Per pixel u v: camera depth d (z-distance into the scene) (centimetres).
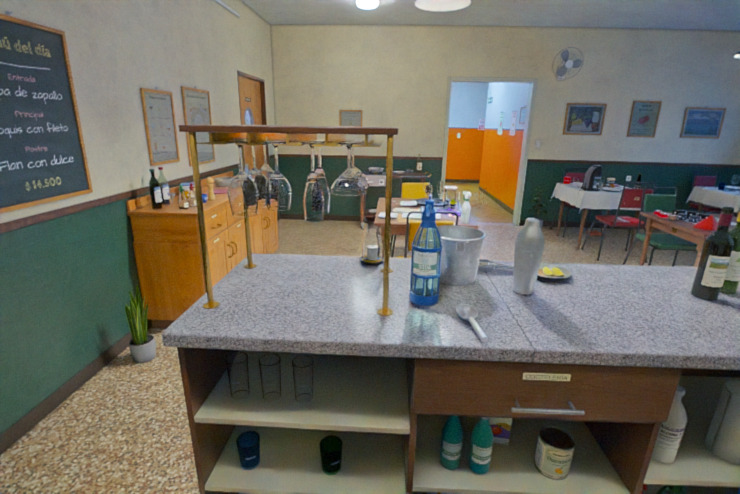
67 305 213.9
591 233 570.3
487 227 599.5
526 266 124.8
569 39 534.4
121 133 253.2
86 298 227.6
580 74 546.5
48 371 202.4
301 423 110.8
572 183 538.5
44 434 189.1
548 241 530.9
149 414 204.4
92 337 233.1
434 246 113.9
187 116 333.8
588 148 574.8
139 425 196.7
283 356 142.7
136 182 270.2
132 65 261.3
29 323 190.7
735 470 112.9
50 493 158.7
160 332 284.9
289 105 579.7
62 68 204.1
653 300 124.9
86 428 193.7
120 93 250.8
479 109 1020.1
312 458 130.8
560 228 601.1
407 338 100.5
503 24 526.5
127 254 263.2
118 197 251.4
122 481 165.3
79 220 220.7
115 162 248.6
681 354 94.9
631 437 114.1
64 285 211.5
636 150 571.9
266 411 115.1
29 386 191.3
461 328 105.9
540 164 585.2
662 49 531.5
